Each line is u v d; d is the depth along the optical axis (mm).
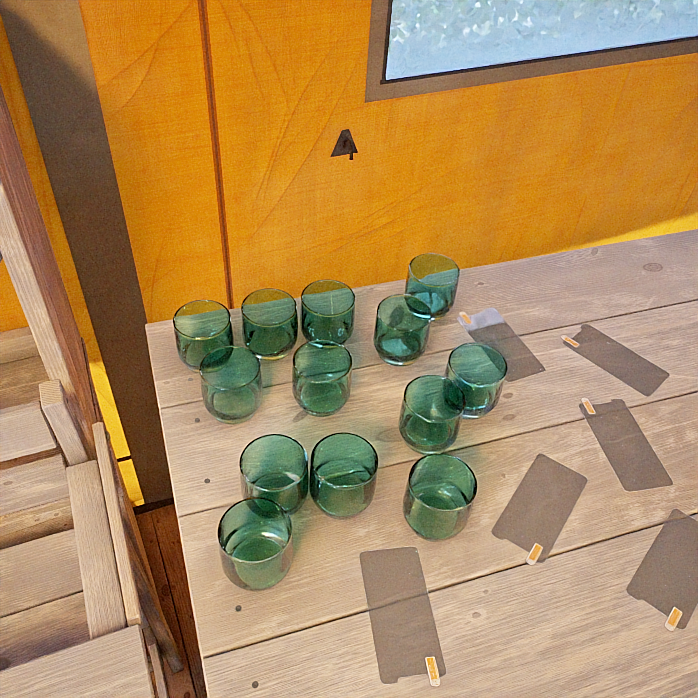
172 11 1140
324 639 749
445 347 1069
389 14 1289
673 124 1805
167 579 1949
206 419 949
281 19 1220
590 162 1774
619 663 747
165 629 1536
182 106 1257
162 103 1239
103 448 965
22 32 1074
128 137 1258
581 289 1182
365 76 1360
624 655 753
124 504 1310
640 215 2018
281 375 1011
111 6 1100
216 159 1353
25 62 1104
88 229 1349
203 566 801
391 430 952
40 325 942
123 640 797
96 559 884
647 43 1580
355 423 957
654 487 907
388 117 1446
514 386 1020
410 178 1581
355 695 711
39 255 1012
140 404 1736
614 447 950
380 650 743
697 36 1625
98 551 892
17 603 1054
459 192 1669
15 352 1406
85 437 1125
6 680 761
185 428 937
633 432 970
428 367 1038
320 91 1345
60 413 910
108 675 770
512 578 809
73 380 1058
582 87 1596
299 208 1514
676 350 1090
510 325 1111
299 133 1389
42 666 773
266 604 773
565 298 1164
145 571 1499
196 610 764
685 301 1177
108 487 922
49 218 1306
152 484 1972
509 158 1657
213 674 719
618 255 1254
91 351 1564
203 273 1536
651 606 794
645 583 812
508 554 830
